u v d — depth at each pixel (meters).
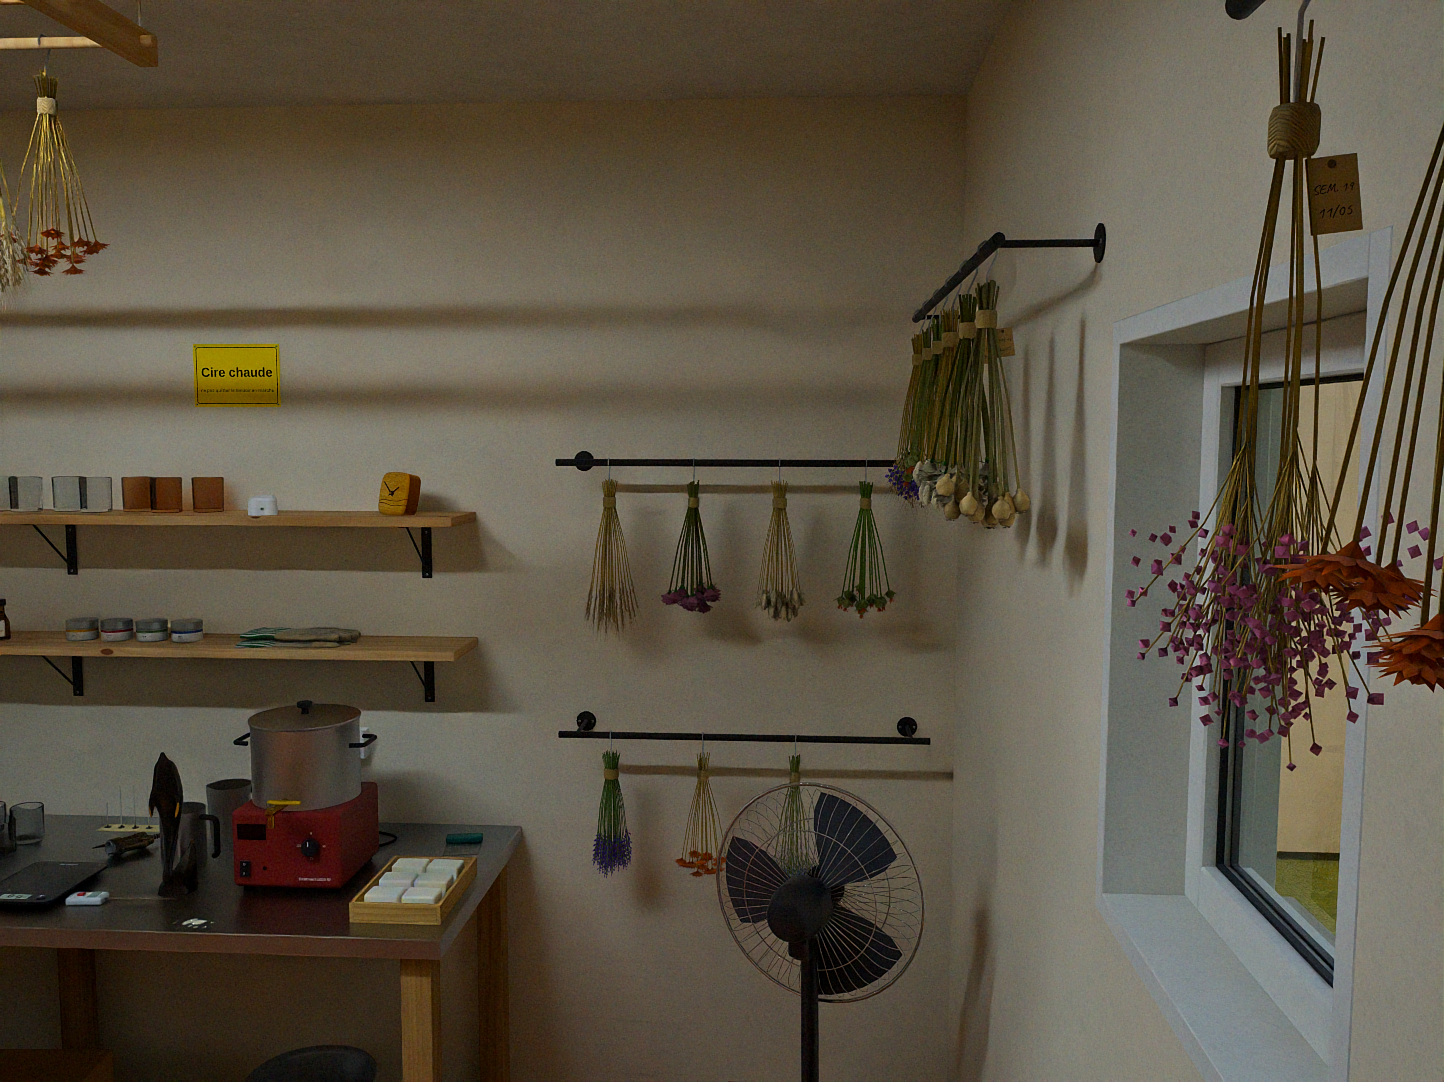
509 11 2.124
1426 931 0.688
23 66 2.450
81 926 2.275
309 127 2.748
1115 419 1.371
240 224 2.779
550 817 2.858
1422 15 0.700
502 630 2.824
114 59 2.403
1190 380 1.357
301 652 2.655
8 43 1.659
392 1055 2.941
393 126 2.734
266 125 2.754
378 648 2.674
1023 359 1.945
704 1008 2.875
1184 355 1.355
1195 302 1.096
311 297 2.783
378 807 2.885
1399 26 0.727
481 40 2.282
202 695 2.890
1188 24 1.125
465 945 2.902
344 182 2.754
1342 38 0.804
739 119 2.680
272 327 2.796
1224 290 1.021
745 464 2.612
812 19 2.163
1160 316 1.202
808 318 2.710
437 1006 2.299
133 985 2.971
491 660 2.833
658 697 2.813
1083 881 1.511
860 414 2.721
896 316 2.696
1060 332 1.670
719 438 2.748
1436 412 0.681
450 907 2.346
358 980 2.929
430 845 2.722
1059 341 1.676
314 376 2.800
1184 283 1.131
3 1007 3.000
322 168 2.754
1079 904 1.532
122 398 2.836
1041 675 1.782
